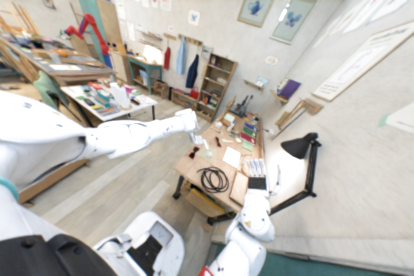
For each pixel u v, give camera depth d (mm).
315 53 1180
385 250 220
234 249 260
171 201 1228
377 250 229
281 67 1825
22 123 95
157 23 2404
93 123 1730
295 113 831
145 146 380
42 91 986
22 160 104
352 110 464
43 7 2561
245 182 763
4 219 55
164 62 2747
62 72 1110
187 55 2489
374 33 559
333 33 1019
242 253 249
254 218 279
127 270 160
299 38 1549
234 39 1922
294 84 1112
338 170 395
